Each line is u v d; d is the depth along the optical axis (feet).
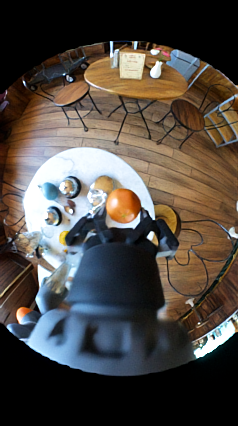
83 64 1.669
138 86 0.899
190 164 3.476
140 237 0.376
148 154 3.396
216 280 4.799
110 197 0.568
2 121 1.921
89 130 3.148
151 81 0.864
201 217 3.903
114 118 3.083
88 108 2.927
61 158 1.099
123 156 3.393
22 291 3.062
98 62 0.669
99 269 0.182
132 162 3.441
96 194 1.095
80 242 0.383
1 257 3.015
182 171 3.527
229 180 3.614
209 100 2.665
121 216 0.569
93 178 1.165
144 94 0.940
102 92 2.756
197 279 4.708
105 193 1.102
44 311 1.053
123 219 0.580
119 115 3.060
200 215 3.883
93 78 0.822
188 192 3.684
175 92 0.908
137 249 0.241
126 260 0.203
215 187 3.669
